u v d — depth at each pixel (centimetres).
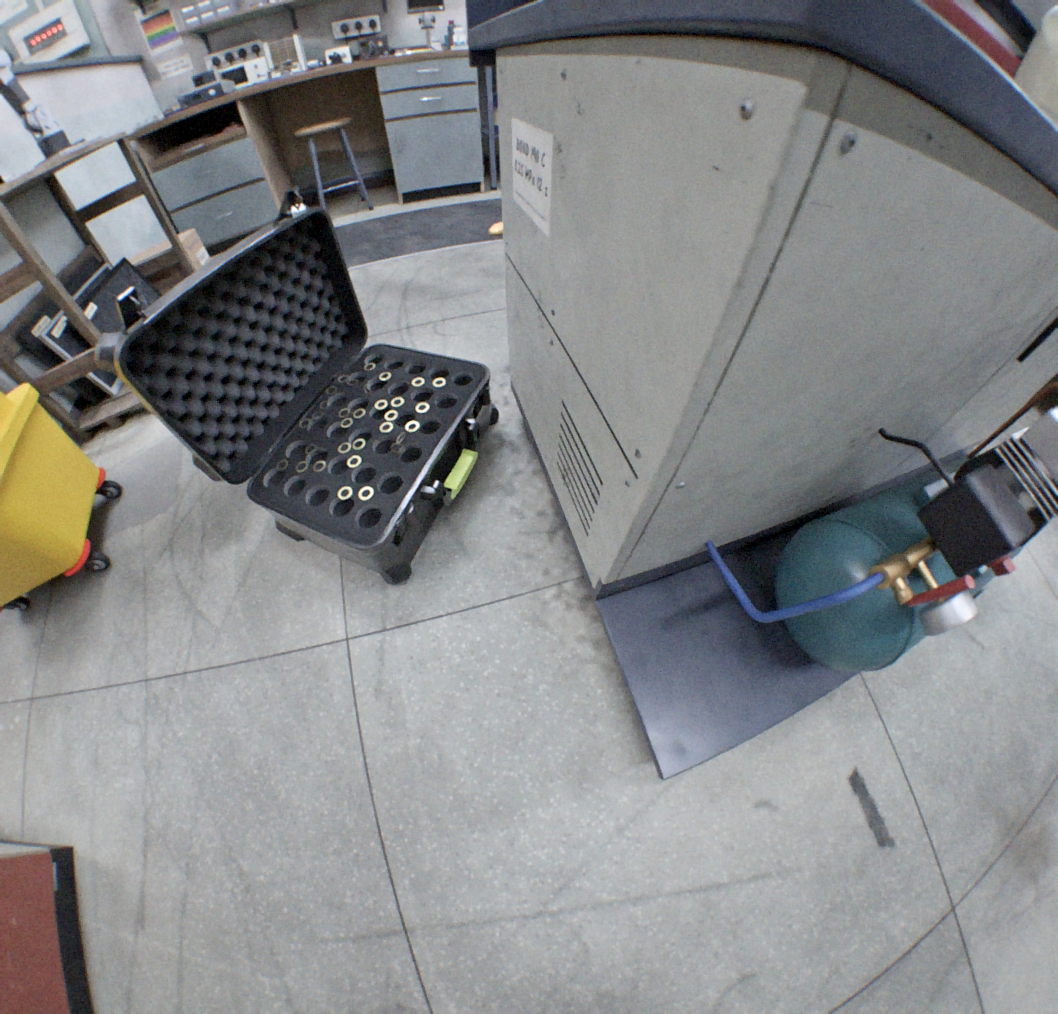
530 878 45.0
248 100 115.6
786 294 17.4
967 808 43.1
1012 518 23.3
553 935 40.3
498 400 94.4
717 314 18.4
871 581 29.4
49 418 56.0
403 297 122.0
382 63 115.9
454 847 47.2
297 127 155.2
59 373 70.2
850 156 10.9
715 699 51.2
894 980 29.3
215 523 75.4
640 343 27.1
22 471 46.6
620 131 19.7
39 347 68.3
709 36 10.7
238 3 92.0
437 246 144.5
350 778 51.8
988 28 12.8
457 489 72.8
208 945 33.6
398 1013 32.3
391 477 66.4
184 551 71.4
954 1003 23.5
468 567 71.7
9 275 45.7
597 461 43.3
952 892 35.4
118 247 105.0
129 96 92.0
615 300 28.7
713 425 26.6
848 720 55.4
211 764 50.1
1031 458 24.6
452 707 58.7
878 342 23.2
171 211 132.0
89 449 88.4
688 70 12.7
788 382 24.6
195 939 33.6
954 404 40.9
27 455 48.4
